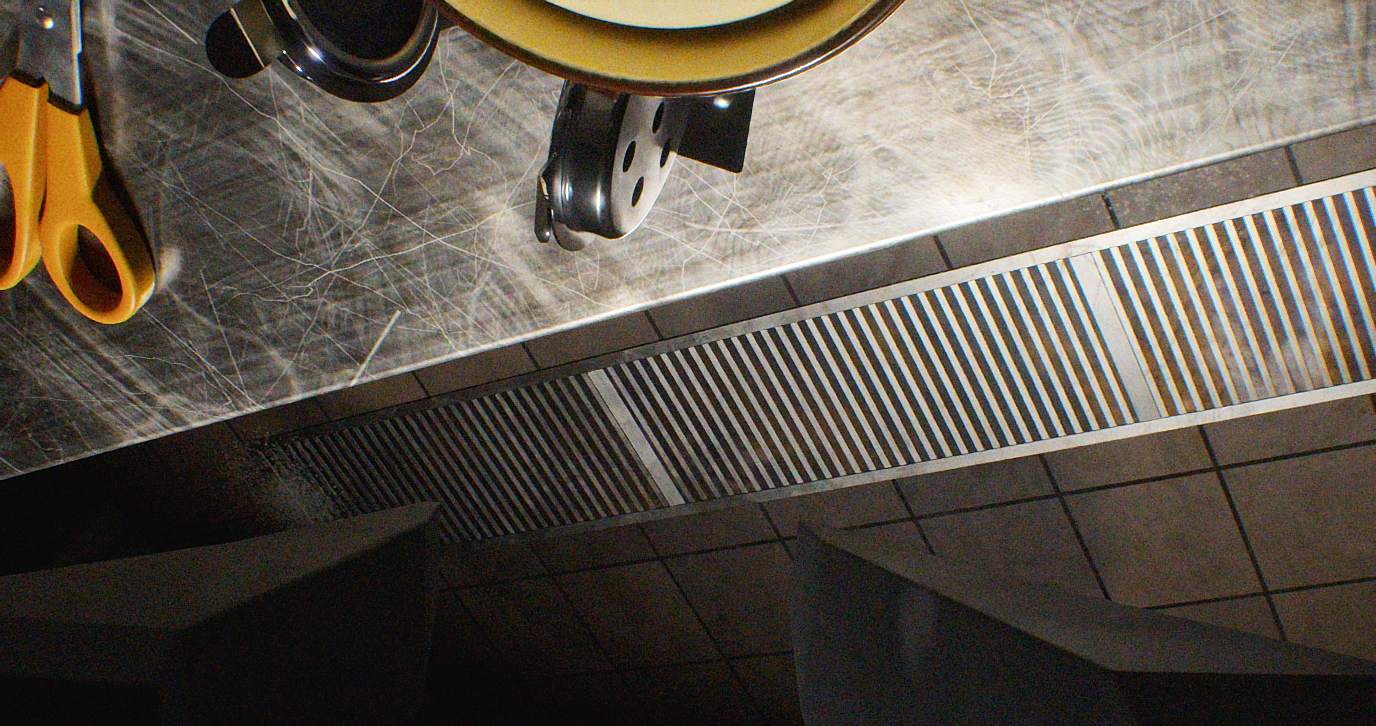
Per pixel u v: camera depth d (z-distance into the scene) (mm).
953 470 1526
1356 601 1447
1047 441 1463
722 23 282
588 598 1833
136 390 549
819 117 387
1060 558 1545
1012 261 1359
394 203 453
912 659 128
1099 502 1486
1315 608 1469
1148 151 361
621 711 1943
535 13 297
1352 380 1309
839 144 390
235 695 101
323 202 463
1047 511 1515
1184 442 1410
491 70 413
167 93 458
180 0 435
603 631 1860
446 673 2026
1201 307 1320
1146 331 1354
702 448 1623
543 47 294
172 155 473
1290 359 1319
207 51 329
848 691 145
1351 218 1221
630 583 1791
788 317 1482
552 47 294
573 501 1741
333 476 1863
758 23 287
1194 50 342
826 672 151
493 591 1888
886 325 1449
